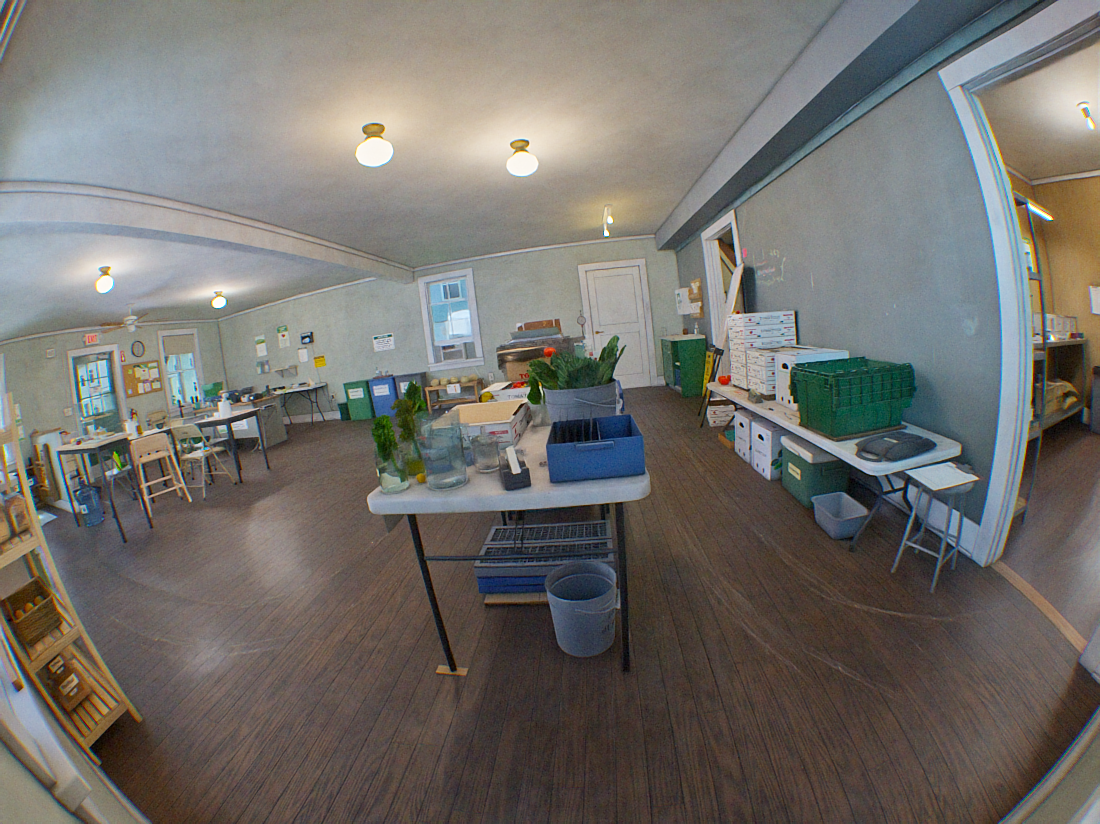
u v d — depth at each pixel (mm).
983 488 1067
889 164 1412
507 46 1545
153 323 5685
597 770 812
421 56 1517
